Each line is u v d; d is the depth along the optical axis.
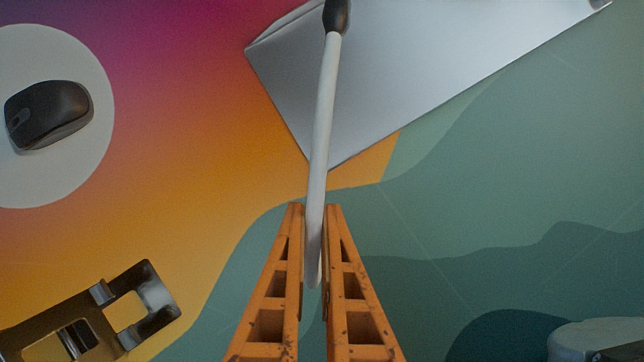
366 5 0.512
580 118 0.499
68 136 0.516
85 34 0.521
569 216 0.494
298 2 0.516
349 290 0.120
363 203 0.502
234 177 0.507
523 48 0.504
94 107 0.517
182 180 0.509
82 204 0.511
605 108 0.499
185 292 0.502
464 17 0.508
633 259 0.490
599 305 0.488
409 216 0.499
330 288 0.112
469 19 0.508
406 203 0.500
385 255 0.498
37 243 0.510
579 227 0.493
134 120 0.514
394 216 0.500
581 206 0.494
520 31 0.505
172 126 0.513
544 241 0.494
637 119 0.498
